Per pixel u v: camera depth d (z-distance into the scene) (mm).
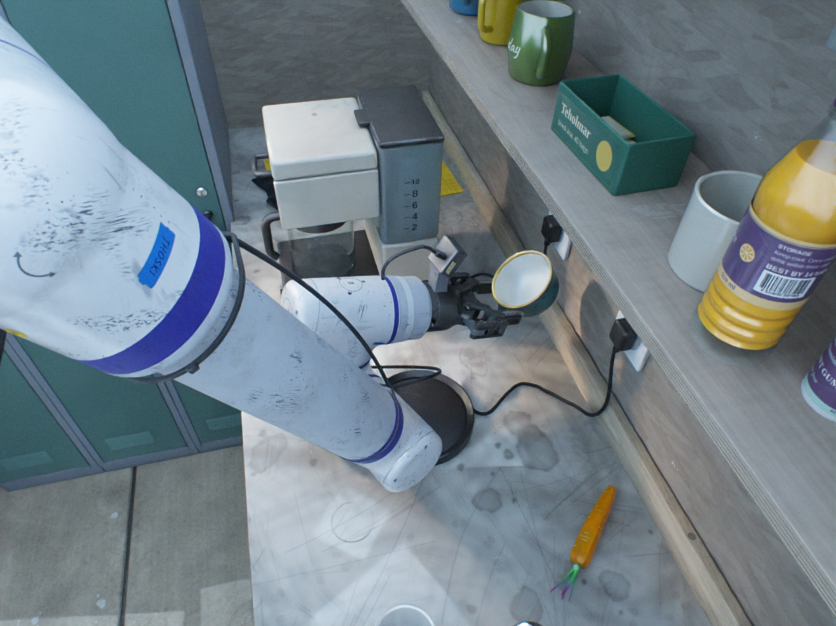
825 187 337
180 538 1747
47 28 983
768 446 393
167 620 1585
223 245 398
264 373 466
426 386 1003
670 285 507
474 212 1391
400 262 1095
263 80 1579
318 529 837
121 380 1608
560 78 786
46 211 273
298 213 961
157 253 333
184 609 1606
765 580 671
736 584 724
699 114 651
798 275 374
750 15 559
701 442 746
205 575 1672
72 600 1615
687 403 435
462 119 1464
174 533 1757
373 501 869
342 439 616
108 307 322
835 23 477
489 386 1025
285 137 940
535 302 886
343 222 1069
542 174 628
